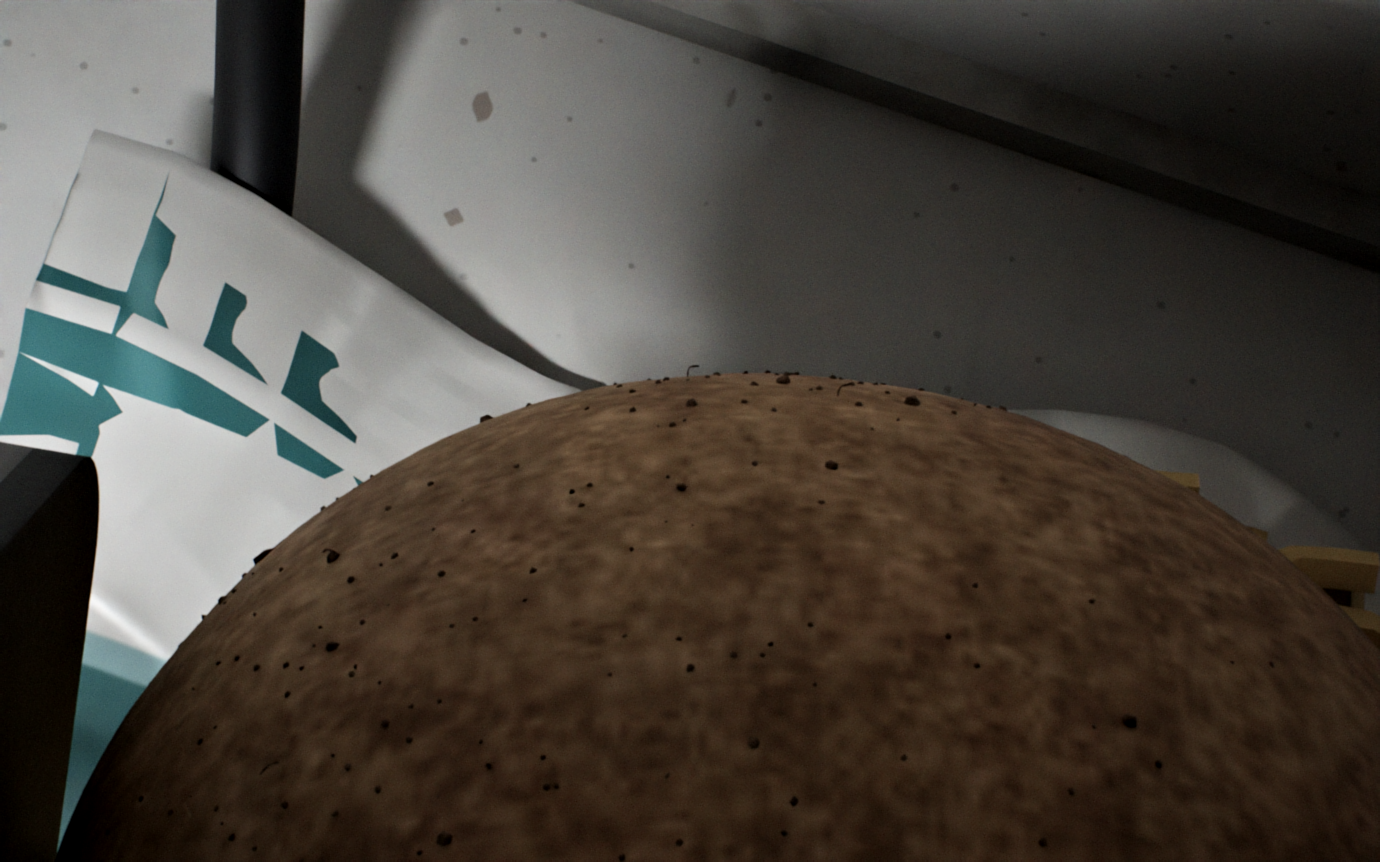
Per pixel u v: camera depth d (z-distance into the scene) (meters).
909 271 0.245
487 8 0.247
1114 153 0.247
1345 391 0.248
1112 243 0.249
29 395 0.210
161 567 0.208
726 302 0.242
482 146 0.243
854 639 0.087
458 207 0.241
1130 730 0.087
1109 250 0.249
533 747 0.085
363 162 0.241
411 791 0.086
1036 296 0.246
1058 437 0.099
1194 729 0.088
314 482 0.216
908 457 0.093
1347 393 0.248
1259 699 0.090
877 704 0.085
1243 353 0.247
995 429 0.097
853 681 0.086
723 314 0.241
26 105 0.238
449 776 0.085
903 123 0.249
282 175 0.224
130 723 0.098
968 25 0.243
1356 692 0.093
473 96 0.244
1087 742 0.086
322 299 0.223
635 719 0.085
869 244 0.245
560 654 0.087
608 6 0.247
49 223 0.235
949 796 0.084
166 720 0.094
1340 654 0.094
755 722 0.085
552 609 0.088
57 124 0.237
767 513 0.090
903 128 0.249
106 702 0.203
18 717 0.099
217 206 0.220
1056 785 0.085
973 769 0.085
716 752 0.084
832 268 0.244
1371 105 0.238
